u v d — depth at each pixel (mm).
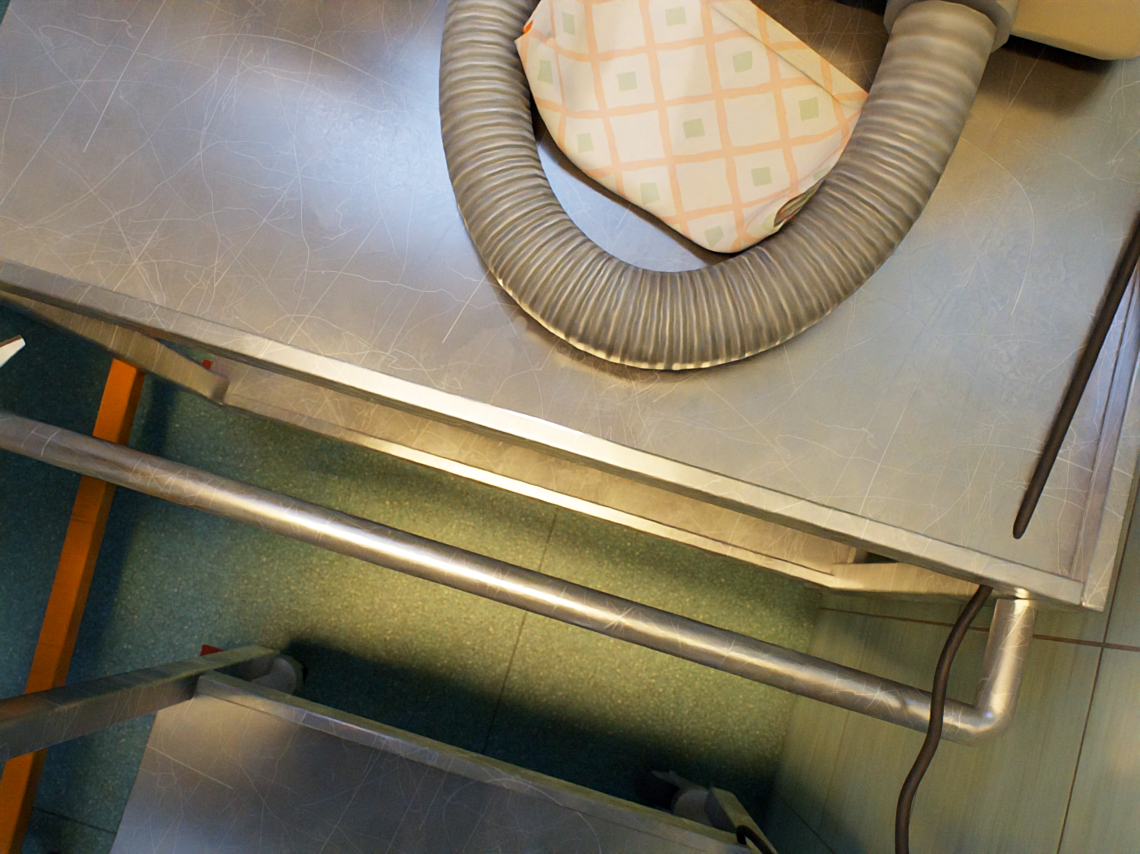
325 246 530
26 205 533
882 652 860
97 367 1153
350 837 777
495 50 494
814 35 545
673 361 488
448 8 512
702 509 931
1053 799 525
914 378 520
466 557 550
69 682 1106
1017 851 546
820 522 490
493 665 1108
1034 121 538
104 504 1008
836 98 538
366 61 544
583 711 1101
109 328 704
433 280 527
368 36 545
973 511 511
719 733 1098
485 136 488
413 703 1103
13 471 1138
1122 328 523
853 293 494
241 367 949
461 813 780
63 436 558
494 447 939
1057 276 527
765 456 514
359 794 782
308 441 1142
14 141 538
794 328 485
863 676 542
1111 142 537
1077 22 491
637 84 532
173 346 1157
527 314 525
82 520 996
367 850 776
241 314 525
